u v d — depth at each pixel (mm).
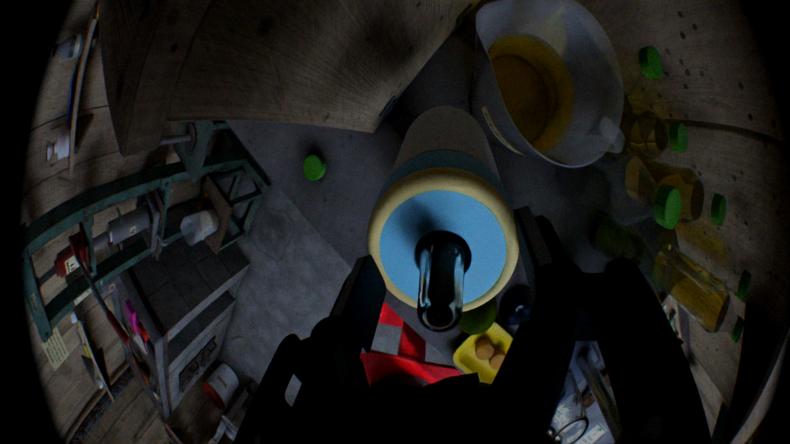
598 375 342
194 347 1184
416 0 154
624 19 183
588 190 344
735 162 91
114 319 344
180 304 907
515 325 420
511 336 412
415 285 135
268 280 1532
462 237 114
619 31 208
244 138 380
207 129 765
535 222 87
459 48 315
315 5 83
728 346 165
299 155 379
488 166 122
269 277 1525
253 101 94
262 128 372
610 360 53
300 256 1453
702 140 153
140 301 683
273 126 370
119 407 722
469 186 99
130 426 739
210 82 62
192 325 1177
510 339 411
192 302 981
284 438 73
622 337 55
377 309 120
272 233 1436
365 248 409
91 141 314
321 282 1483
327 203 396
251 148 383
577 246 370
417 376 691
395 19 154
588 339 61
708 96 105
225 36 55
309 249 1434
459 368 455
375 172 376
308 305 1541
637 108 280
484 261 120
